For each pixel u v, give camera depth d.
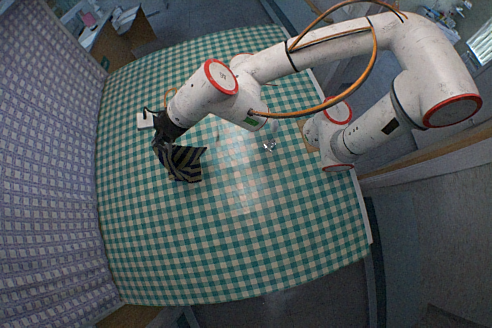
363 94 1.853
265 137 0.754
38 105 0.323
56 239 0.354
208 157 0.732
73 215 0.490
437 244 0.558
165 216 0.673
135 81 0.834
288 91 0.810
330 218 0.680
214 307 1.324
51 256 0.291
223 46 0.883
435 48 0.124
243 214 0.682
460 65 0.102
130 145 0.743
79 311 0.286
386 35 0.200
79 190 0.575
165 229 0.661
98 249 0.575
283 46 0.299
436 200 0.583
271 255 0.647
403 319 0.705
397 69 2.016
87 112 0.690
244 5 2.270
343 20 0.864
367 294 1.286
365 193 1.265
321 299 1.348
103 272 0.551
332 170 0.593
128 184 0.700
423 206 0.678
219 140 0.749
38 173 0.333
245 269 0.632
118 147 0.740
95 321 0.322
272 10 1.938
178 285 0.606
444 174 0.516
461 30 1.326
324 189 0.707
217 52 0.871
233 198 0.696
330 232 0.667
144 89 0.817
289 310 1.325
